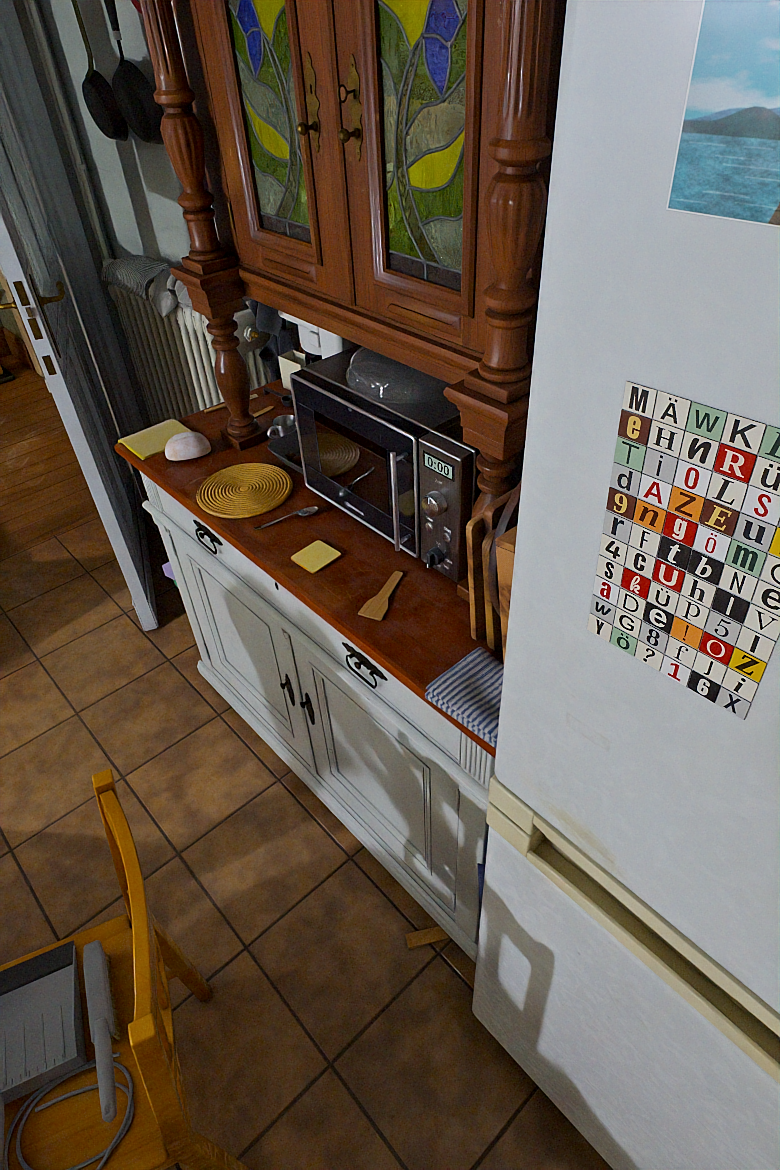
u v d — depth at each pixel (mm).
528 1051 1324
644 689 608
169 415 2517
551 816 834
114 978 1234
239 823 1944
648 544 527
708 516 477
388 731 1362
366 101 979
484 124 868
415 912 1744
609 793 722
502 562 943
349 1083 1482
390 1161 1383
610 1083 1095
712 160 372
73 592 2703
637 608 567
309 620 1393
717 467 454
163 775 2070
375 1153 1393
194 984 1540
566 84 412
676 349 438
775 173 354
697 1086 884
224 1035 1557
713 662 534
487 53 821
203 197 1332
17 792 2045
